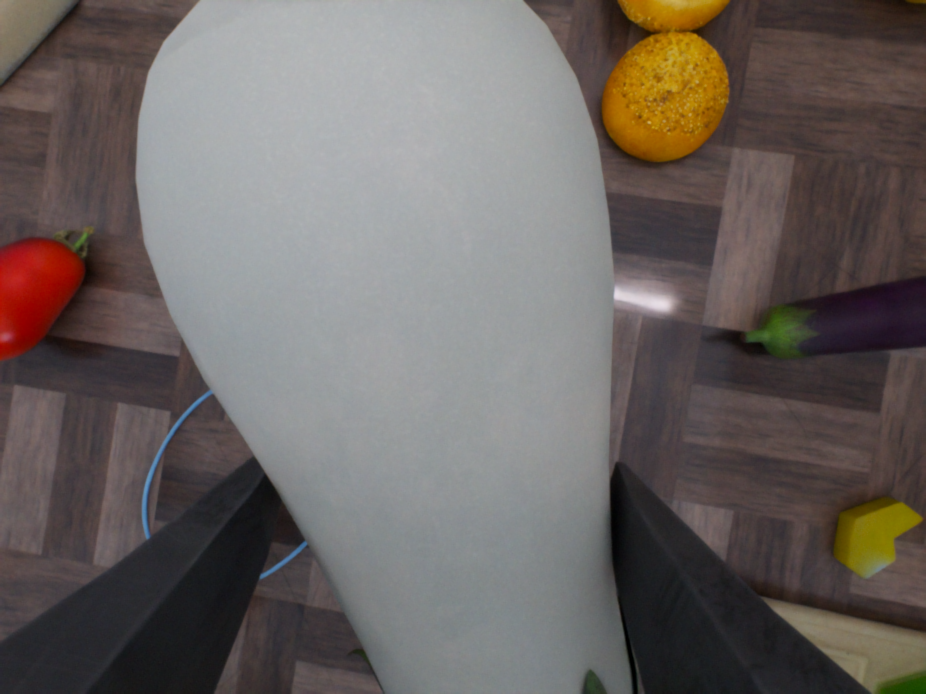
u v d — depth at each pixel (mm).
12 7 388
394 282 70
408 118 67
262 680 399
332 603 394
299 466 85
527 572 91
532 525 88
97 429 406
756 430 372
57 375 408
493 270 72
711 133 358
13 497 411
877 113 365
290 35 68
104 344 405
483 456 81
